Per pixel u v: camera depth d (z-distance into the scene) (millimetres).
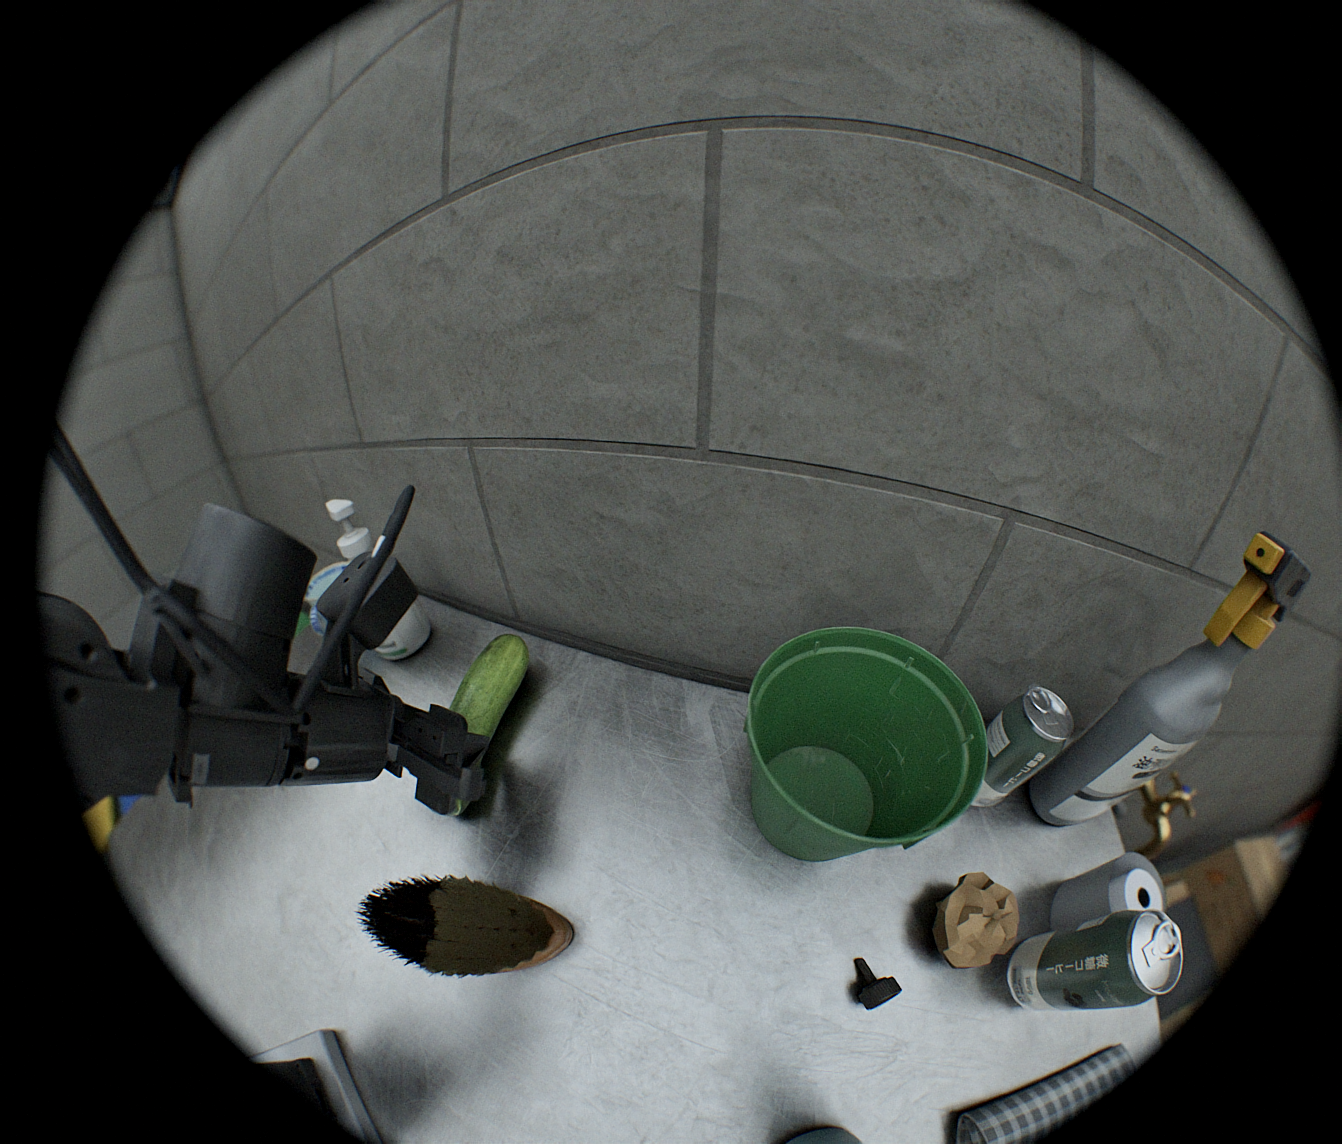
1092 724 166
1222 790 211
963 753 154
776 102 90
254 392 320
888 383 165
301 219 148
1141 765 118
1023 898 140
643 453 229
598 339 192
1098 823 164
